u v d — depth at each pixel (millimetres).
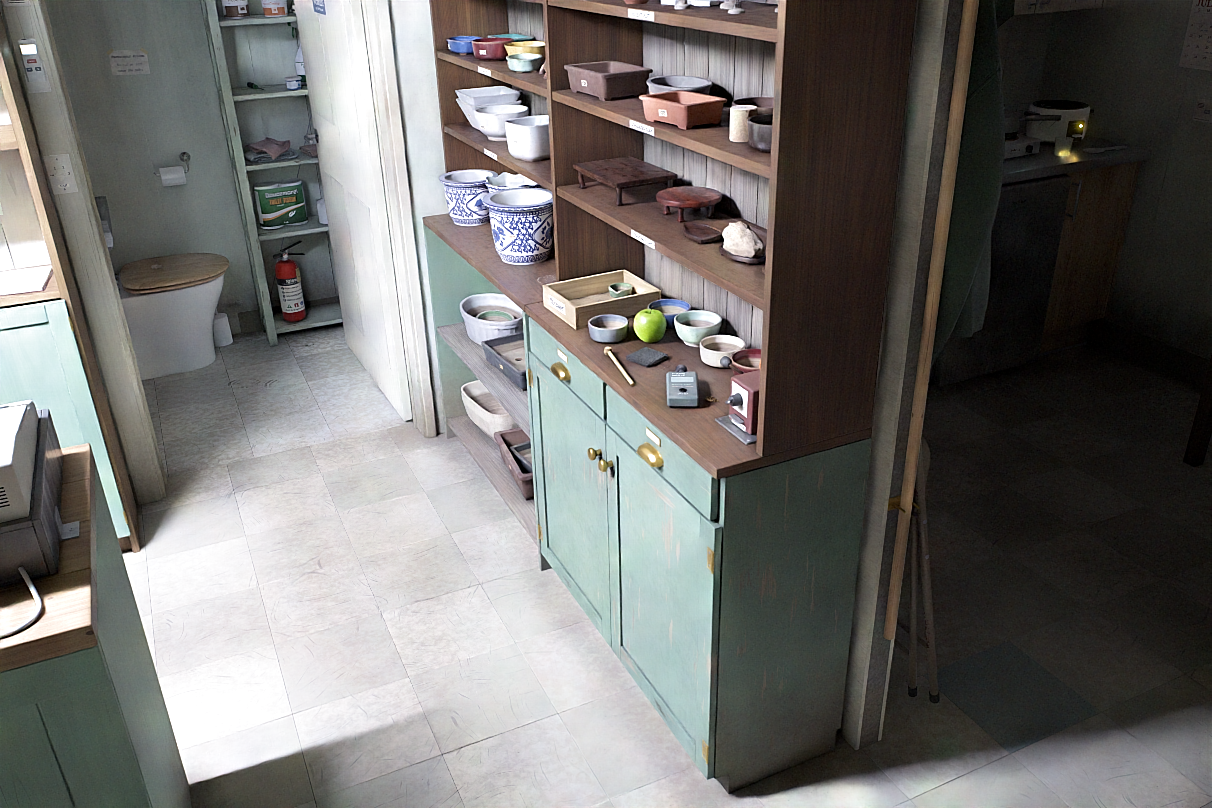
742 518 1938
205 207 4605
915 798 2249
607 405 2285
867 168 1730
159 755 1884
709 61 2250
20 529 1482
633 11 1991
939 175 1782
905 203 1822
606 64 2456
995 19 1796
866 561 2171
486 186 3315
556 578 3029
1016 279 4016
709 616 2023
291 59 4515
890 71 1671
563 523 2786
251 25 4391
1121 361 4355
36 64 2820
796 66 1588
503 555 3145
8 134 2703
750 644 2094
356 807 2264
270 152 4413
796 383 1857
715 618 2019
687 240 2117
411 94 3336
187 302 4322
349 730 2480
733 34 1690
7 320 2759
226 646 2781
